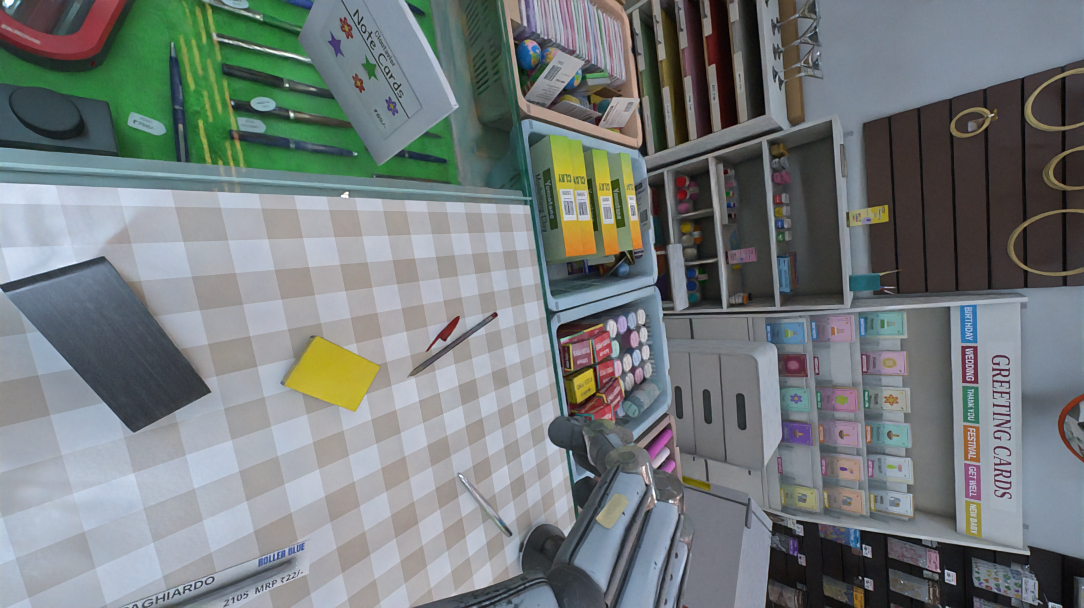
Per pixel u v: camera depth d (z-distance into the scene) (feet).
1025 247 5.095
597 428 0.475
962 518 5.703
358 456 1.170
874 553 6.858
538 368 1.796
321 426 1.097
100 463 0.784
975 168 5.245
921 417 6.108
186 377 0.749
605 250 2.084
